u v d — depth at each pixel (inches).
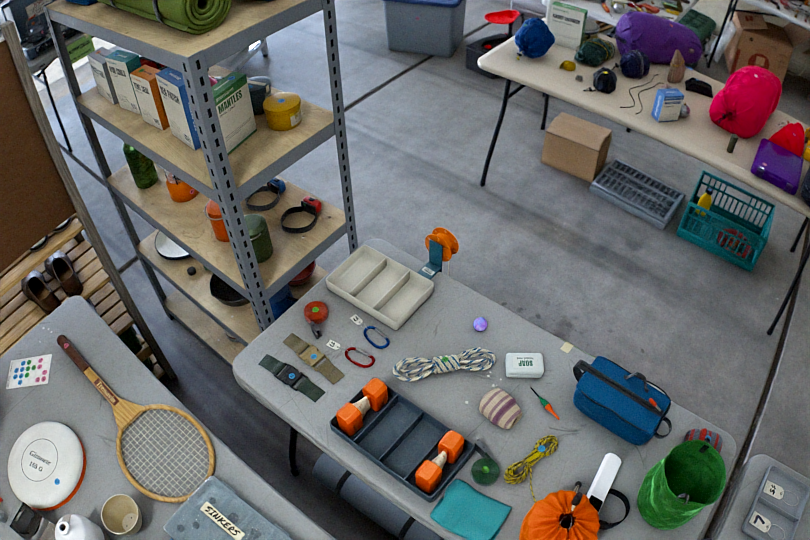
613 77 92.15
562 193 118.86
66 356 57.01
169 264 81.79
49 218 58.02
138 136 56.56
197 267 81.35
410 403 52.70
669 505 40.81
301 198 70.02
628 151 129.46
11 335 62.42
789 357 89.54
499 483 48.62
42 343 58.06
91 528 40.04
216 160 46.31
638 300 99.46
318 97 145.00
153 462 49.22
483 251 107.74
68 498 45.38
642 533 44.48
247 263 55.82
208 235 65.93
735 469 76.48
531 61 99.29
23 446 47.18
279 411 53.84
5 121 47.75
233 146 53.58
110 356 57.29
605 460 47.00
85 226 62.49
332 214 68.01
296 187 71.45
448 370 55.88
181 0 38.45
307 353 57.62
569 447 50.76
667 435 49.11
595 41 98.97
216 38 41.05
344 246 108.83
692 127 86.40
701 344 92.53
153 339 81.02
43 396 53.27
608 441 50.96
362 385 55.65
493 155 127.44
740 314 96.63
